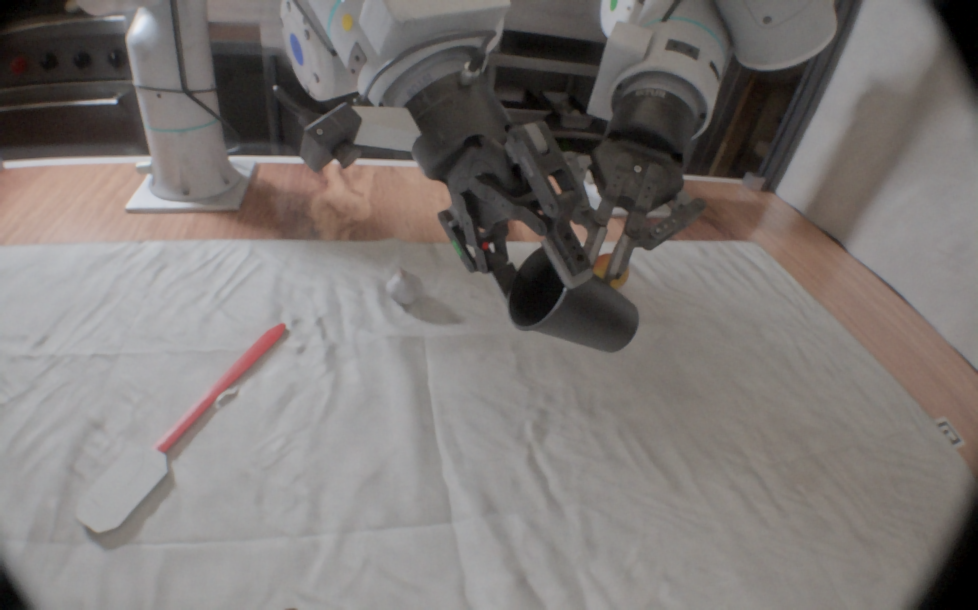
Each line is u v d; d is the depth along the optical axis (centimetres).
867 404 62.6
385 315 63.3
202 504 40.9
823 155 106.7
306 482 44.3
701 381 62.2
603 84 44.7
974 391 68.0
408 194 91.8
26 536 34.8
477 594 38.5
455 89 31.0
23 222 69.1
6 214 70.1
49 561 33.8
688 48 39.9
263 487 43.2
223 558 37.6
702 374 63.3
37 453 41.1
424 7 27.9
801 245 99.3
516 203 30.6
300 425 49.1
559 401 56.4
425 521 42.9
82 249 65.9
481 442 50.4
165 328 56.6
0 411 43.4
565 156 40.1
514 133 28.2
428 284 70.5
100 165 86.2
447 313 66.0
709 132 159.4
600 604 39.0
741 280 83.7
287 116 142.7
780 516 47.4
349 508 43.0
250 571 37.2
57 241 66.6
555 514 45.2
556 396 56.9
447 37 27.5
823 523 47.1
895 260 90.6
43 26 107.7
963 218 75.2
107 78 128.8
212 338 56.5
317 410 50.8
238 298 62.6
